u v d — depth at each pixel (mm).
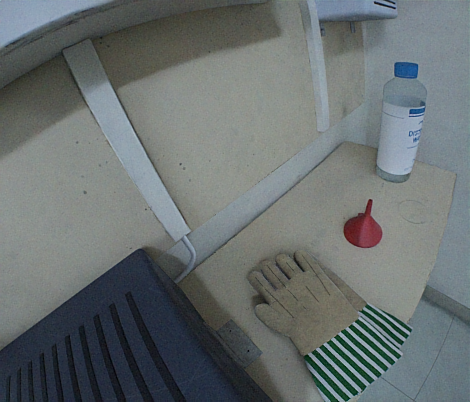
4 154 144
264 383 201
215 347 182
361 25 419
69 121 177
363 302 232
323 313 225
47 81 147
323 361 182
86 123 189
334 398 149
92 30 130
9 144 145
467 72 309
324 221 372
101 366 140
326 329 209
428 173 366
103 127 188
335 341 196
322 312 227
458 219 528
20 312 195
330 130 517
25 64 112
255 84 300
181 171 285
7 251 170
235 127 310
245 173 360
